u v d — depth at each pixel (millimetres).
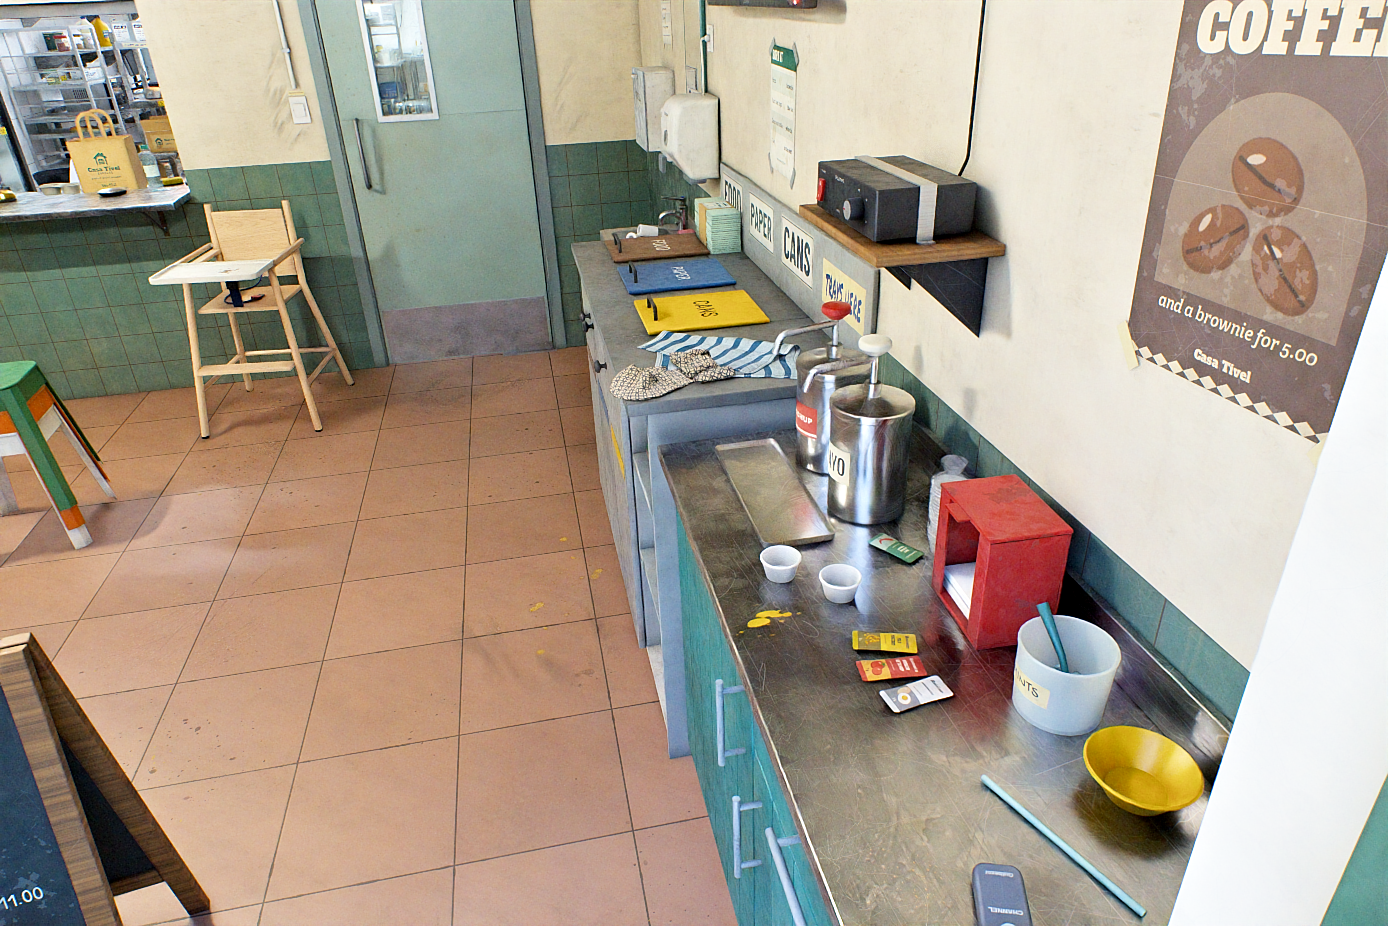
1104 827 944
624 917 1851
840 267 1931
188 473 3694
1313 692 323
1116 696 1114
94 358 4384
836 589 1279
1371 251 736
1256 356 867
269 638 2710
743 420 1840
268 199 4223
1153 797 971
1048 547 1138
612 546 3092
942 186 1279
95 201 4007
